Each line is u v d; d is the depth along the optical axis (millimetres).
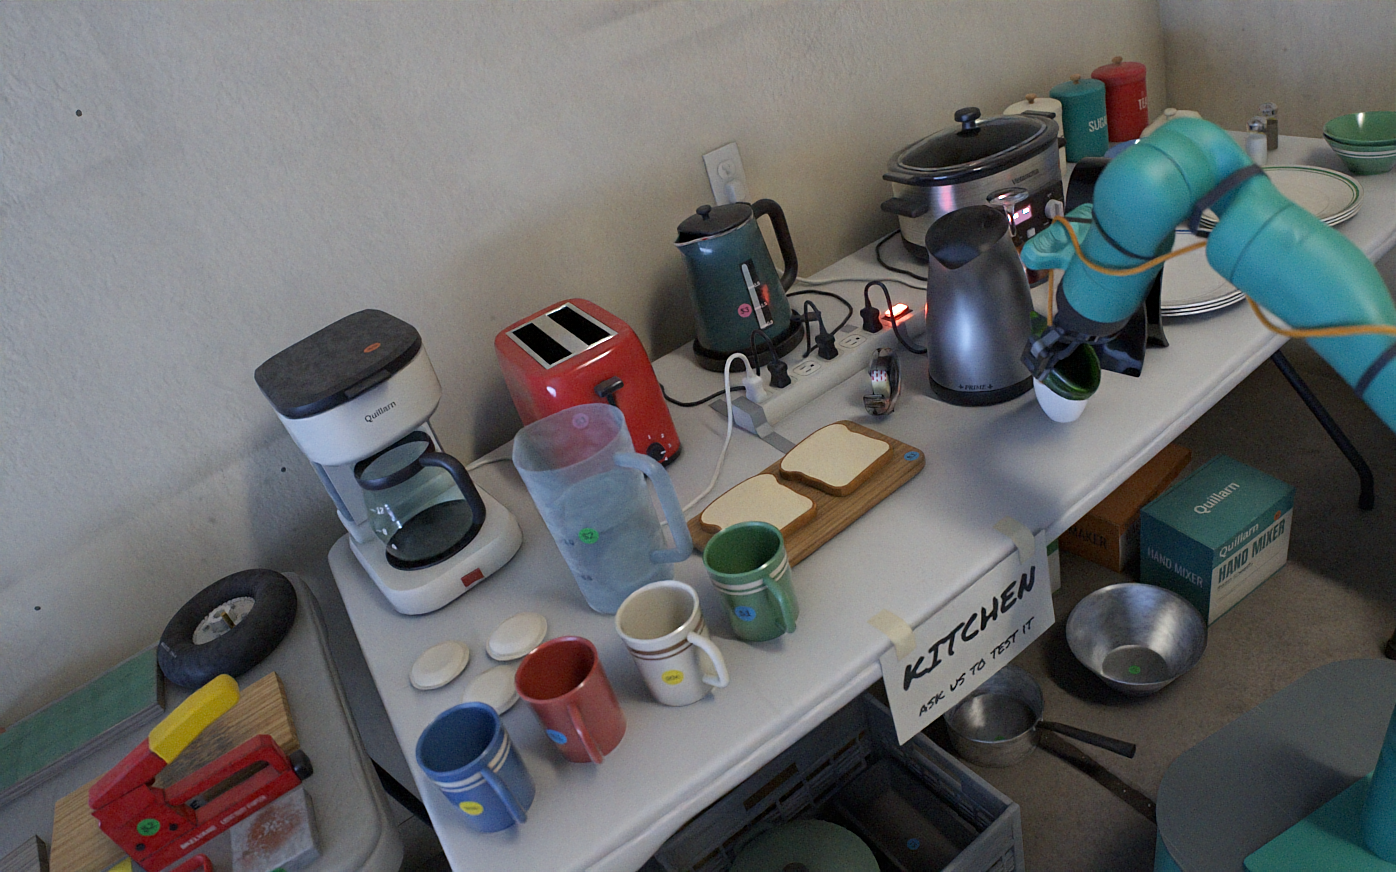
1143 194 597
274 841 794
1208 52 1884
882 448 1025
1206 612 1538
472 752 798
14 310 1030
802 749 1405
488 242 1327
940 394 1122
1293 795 970
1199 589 1531
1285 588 1565
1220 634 1533
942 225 1058
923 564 889
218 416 1206
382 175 1216
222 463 1229
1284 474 1807
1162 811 1014
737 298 1307
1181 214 604
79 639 1196
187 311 1141
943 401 1124
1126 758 1396
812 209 1609
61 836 878
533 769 813
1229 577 1516
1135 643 1572
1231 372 1011
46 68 965
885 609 853
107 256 1068
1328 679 1078
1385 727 995
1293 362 2084
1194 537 1492
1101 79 1663
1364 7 1553
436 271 1301
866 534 955
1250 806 979
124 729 1030
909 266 1495
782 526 961
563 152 1339
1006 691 1575
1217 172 598
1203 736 1379
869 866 1255
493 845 750
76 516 1145
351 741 920
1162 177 591
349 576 1194
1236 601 1566
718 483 1121
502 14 1223
